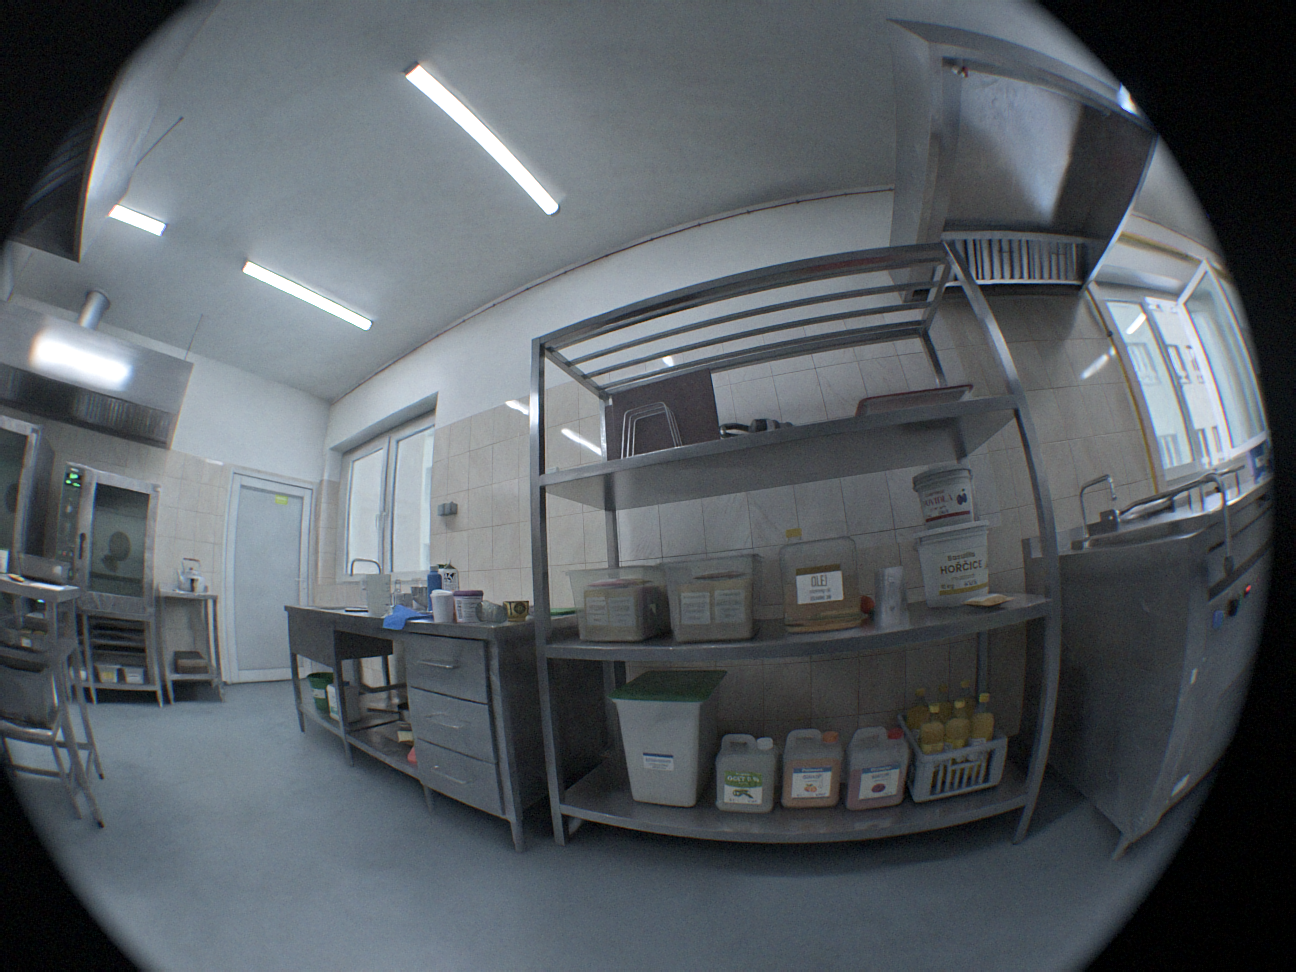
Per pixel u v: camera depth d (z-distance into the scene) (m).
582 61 1.030
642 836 1.154
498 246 2.237
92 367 0.939
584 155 1.608
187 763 0.940
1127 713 0.296
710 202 1.950
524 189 1.804
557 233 2.187
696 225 2.085
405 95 1.031
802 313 1.752
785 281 1.131
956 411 0.796
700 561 1.823
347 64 0.727
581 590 2.073
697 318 2.008
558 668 1.504
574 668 1.604
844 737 1.394
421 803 1.321
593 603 1.331
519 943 0.594
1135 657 0.325
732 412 1.853
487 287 2.628
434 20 0.661
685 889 0.823
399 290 2.473
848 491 1.567
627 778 1.321
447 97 1.084
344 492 3.746
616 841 1.130
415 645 1.327
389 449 3.418
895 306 1.186
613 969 0.510
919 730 0.955
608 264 2.341
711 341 1.514
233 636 2.556
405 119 1.172
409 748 1.528
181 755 0.975
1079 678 0.571
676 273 2.107
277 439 3.259
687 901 0.765
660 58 1.017
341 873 0.722
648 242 2.232
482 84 1.085
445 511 2.544
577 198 1.914
